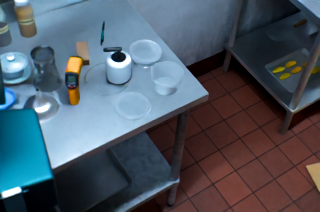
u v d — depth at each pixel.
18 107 1.607
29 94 1.649
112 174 2.191
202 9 2.580
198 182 2.495
